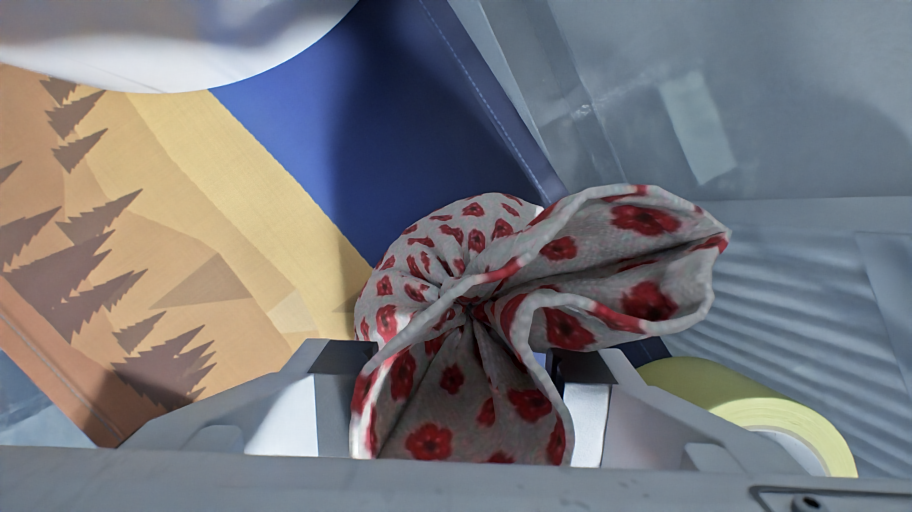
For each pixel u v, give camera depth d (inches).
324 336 7.70
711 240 3.28
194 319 7.39
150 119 6.95
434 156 7.57
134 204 7.07
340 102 7.27
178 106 6.98
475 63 7.47
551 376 3.51
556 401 2.66
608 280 3.41
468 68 7.46
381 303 5.57
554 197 7.92
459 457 3.31
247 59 6.20
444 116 7.51
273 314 7.54
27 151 6.79
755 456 2.27
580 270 4.23
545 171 7.84
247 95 7.08
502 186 7.78
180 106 6.98
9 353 7.10
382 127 7.40
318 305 7.62
